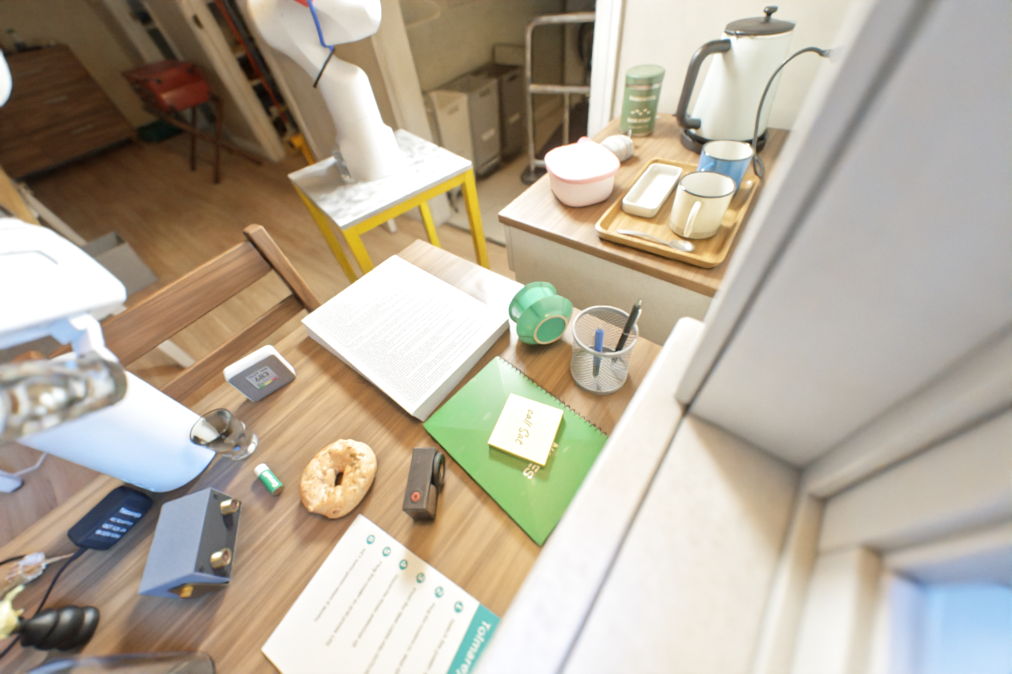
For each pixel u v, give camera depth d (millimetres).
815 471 226
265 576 406
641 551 225
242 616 384
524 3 2405
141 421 416
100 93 3310
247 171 3026
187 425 472
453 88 2231
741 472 249
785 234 164
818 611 177
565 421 476
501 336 598
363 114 850
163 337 634
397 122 1744
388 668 343
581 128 2188
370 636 360
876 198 133
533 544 398
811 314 174
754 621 199
